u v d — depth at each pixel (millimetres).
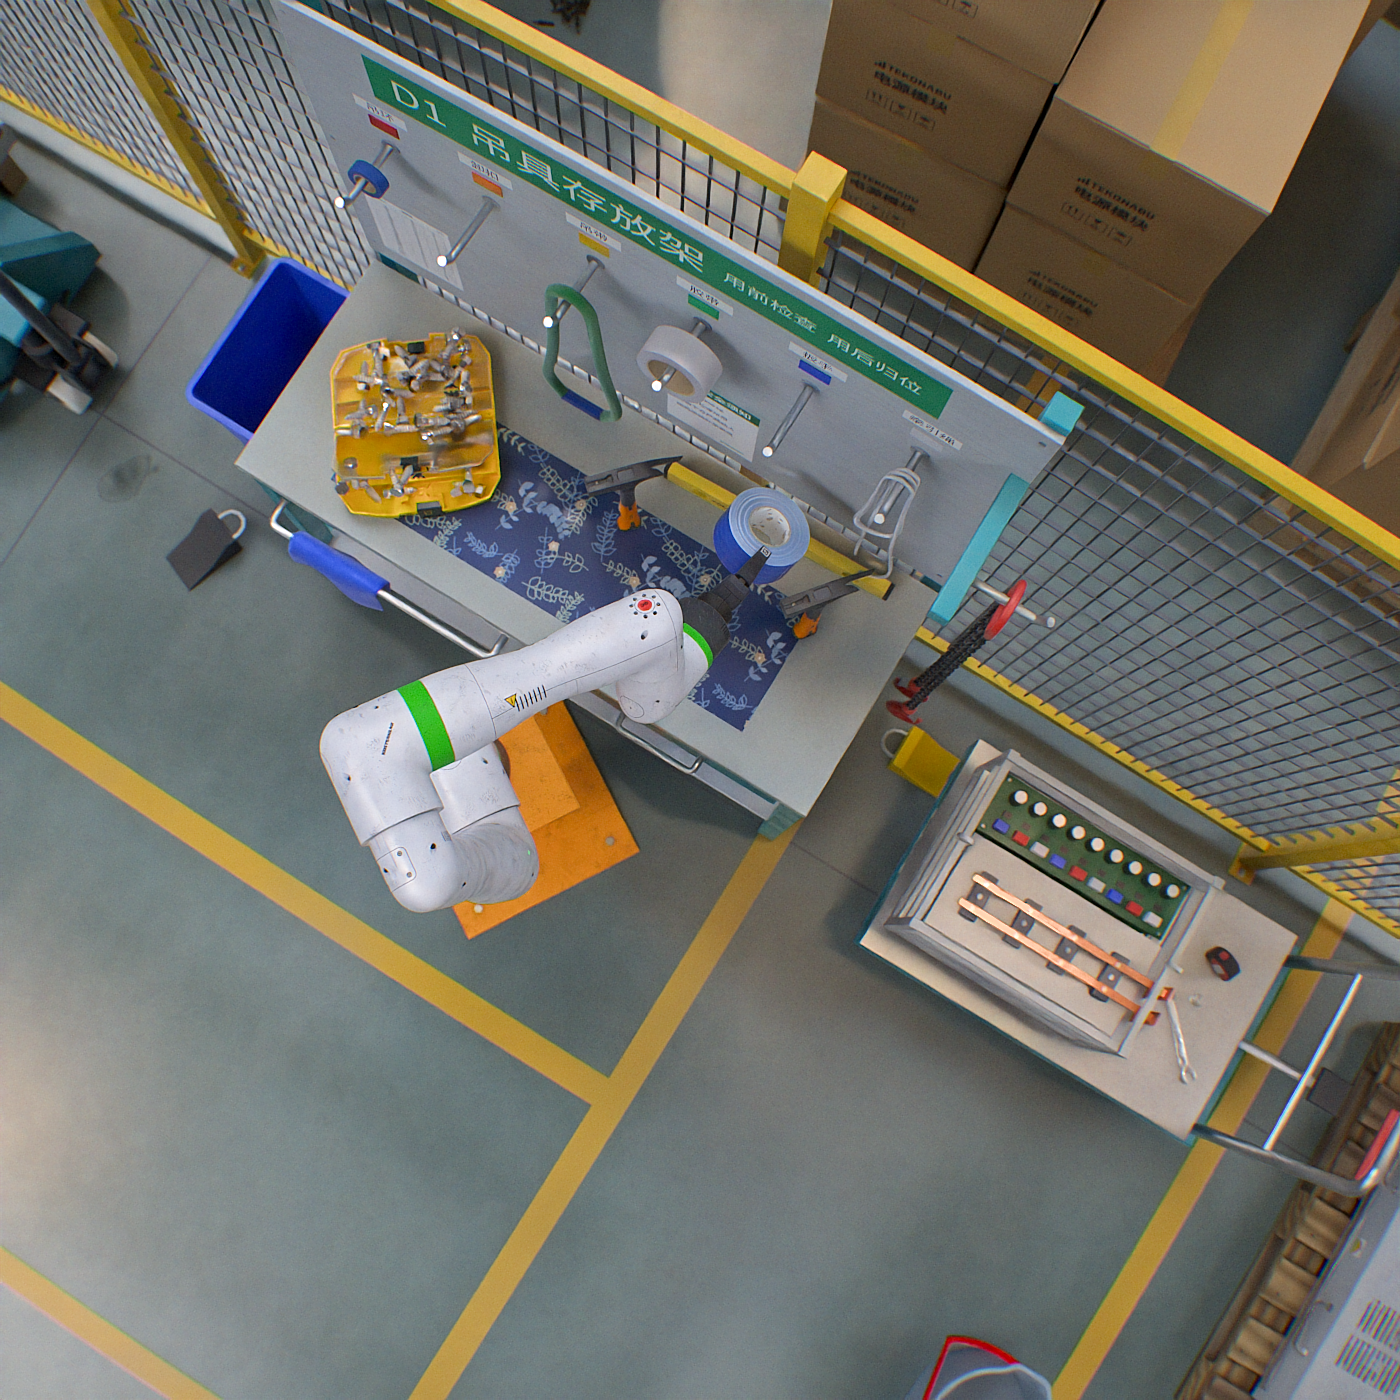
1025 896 3131
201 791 3730
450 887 2174
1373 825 3002
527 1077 3641
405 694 2215
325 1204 3598
